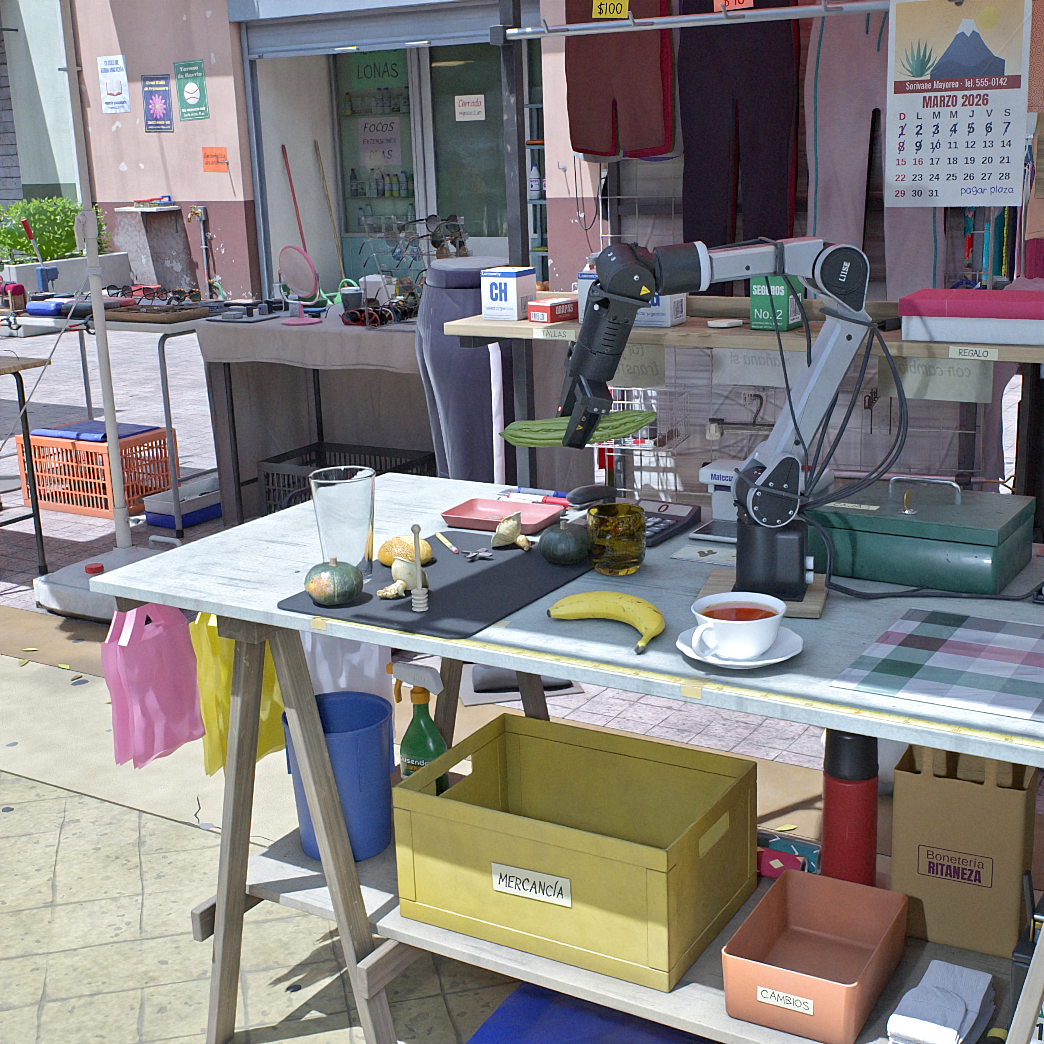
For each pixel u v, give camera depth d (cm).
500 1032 217.7
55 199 1109.5
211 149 1090.1
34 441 555.9
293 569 205.0
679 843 185.6
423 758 243.5
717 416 383.9
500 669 357.9
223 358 484.5
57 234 1098.9
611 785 220.5
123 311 501.2
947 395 204.0
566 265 955.6
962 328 185.2
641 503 223.5
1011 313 181.4
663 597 186.7
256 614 188.6
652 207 389.6
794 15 198.9
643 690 160.1
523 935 197.7
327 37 1026.6
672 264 170.7
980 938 193.6
